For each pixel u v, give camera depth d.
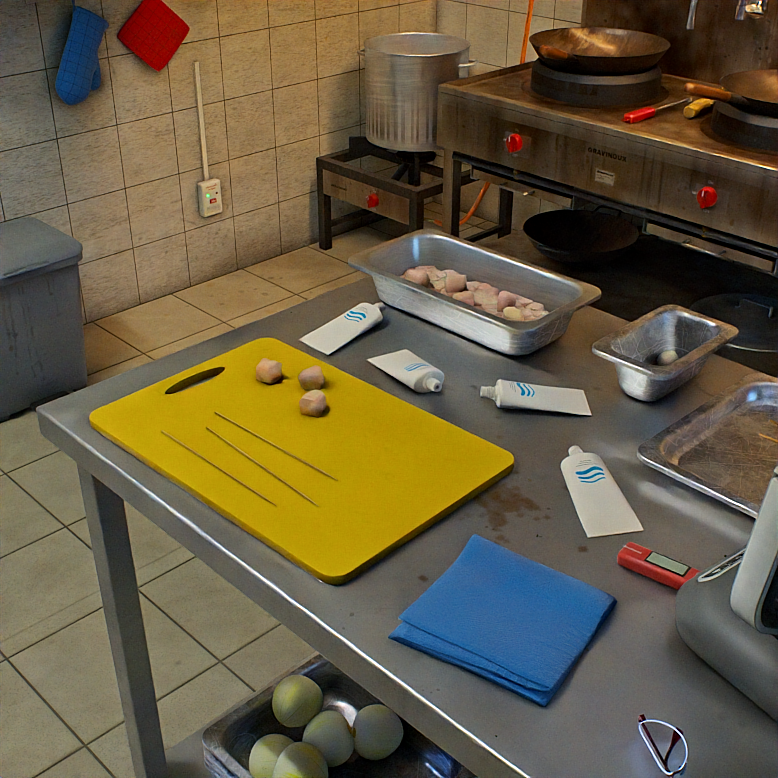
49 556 2.317
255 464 1.110
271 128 3.553
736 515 1.054
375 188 3.509
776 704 0.807
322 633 0.920
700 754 0.793
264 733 1.560
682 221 2.766
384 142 3.508
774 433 1.186
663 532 1.030
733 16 2.983
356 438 1.155
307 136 3.680
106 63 3.033
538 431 1.190
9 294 2.639
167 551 2.334
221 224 3.553
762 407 1.235
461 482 1.083
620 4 3.231
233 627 2.124
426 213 4.166
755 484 1.099
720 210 2.488
